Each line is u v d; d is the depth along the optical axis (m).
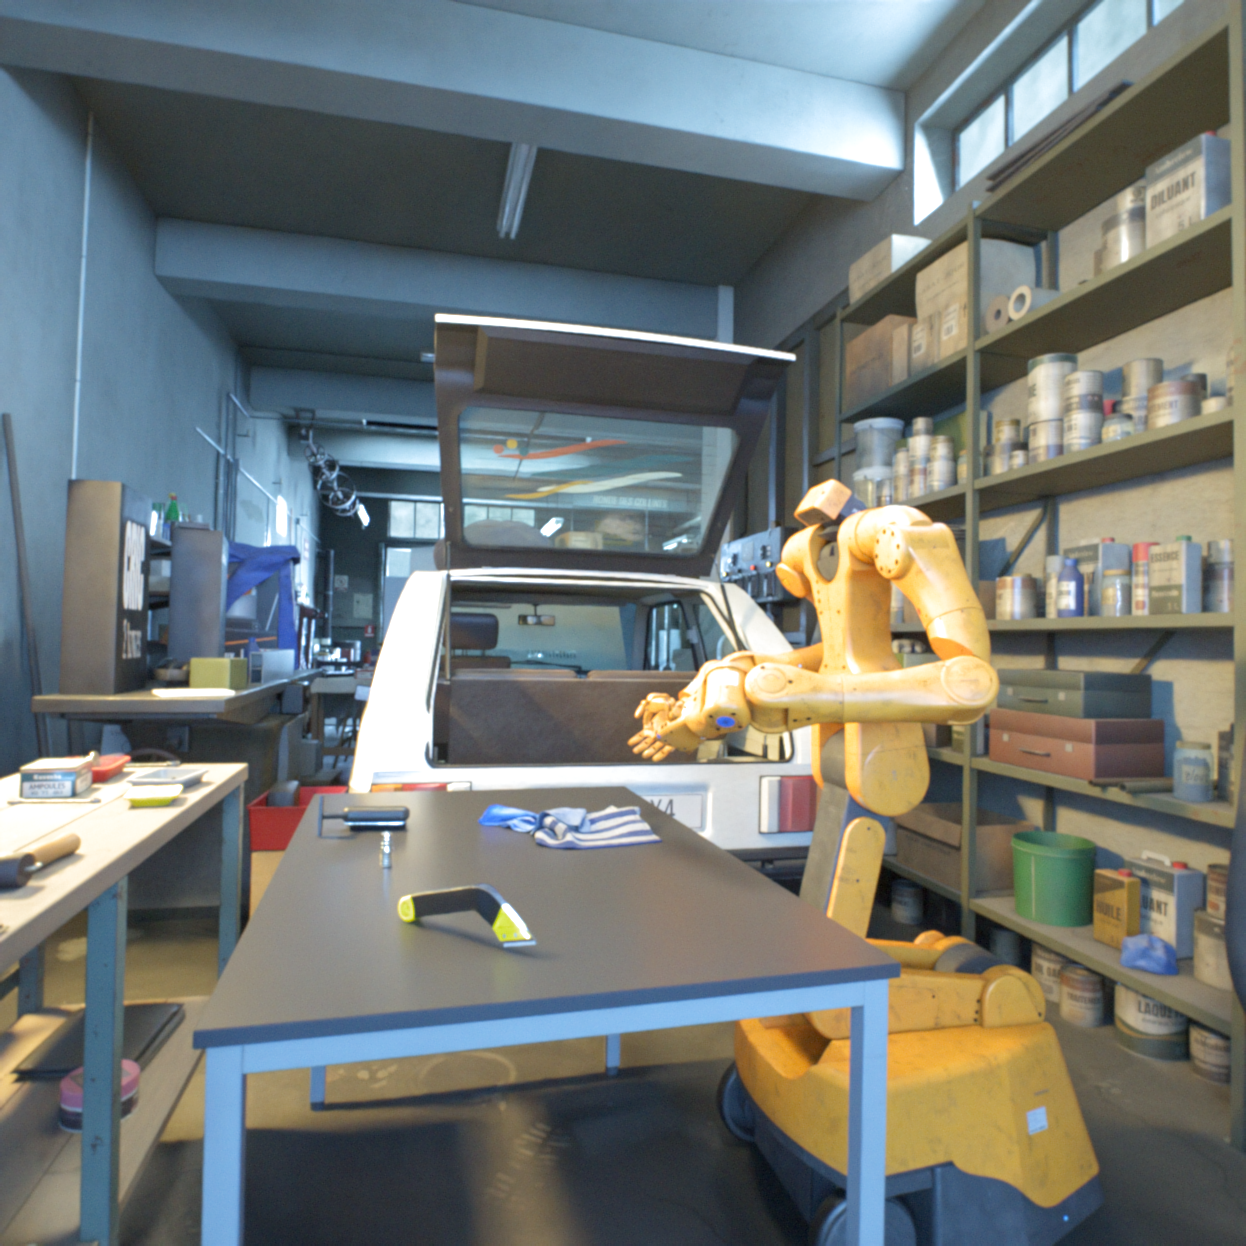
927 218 3.610
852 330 4.377
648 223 5.062
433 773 2.306
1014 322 2.553
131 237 4.653
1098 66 2.954
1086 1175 1.491
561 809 1.576
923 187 3.722
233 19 3.098
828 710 1.280
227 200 4.875
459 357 2.569
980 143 3.598
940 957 1.717
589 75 3.429
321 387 7.990
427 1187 1.615
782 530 4.764
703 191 4.688
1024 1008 1.556
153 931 2.973
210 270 5.121
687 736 1.419
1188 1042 2.276
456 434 2.715
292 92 3.322
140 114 4.067
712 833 2.497
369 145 4.305
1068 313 2.417
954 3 3.262
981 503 2.984
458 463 2.779
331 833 1.538
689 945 1.005
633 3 3.305
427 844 1.472
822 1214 1.342
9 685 3.423
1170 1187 1.650
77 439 4.024
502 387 2.630
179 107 4.009
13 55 3.117
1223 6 2.247
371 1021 0.800
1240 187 1.831
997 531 3.118
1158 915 2.222
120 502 2.519
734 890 1.235
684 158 3.733
